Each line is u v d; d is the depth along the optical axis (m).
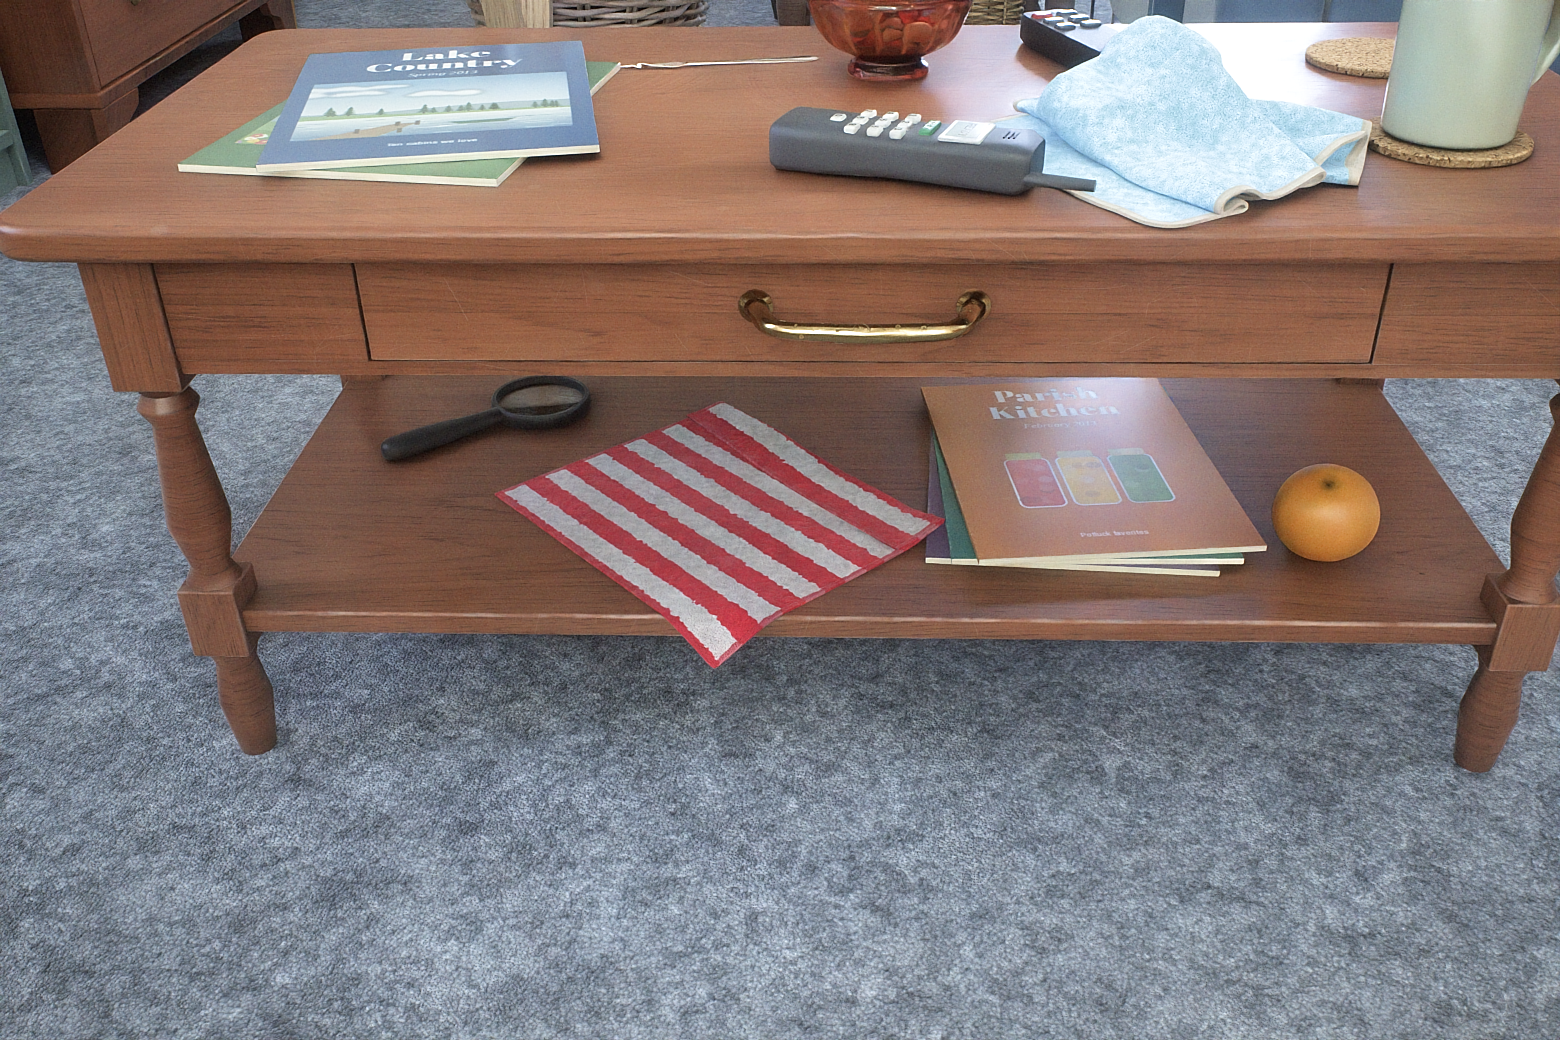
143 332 0.876
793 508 1.097
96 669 1.156
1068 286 0.840
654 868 0.962
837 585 1.009
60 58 2.139
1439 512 1.083
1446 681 1.119
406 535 1.076
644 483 1.133
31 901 0.945
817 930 0.914
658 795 1.022
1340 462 1.149
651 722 1.090
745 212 0.814
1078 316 0.850
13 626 1.209
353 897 0.944
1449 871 0.950
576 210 0.820
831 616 0.980
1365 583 1.005
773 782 1.032
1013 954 0.895
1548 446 0.906
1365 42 1.095
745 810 1.008
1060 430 1.170
